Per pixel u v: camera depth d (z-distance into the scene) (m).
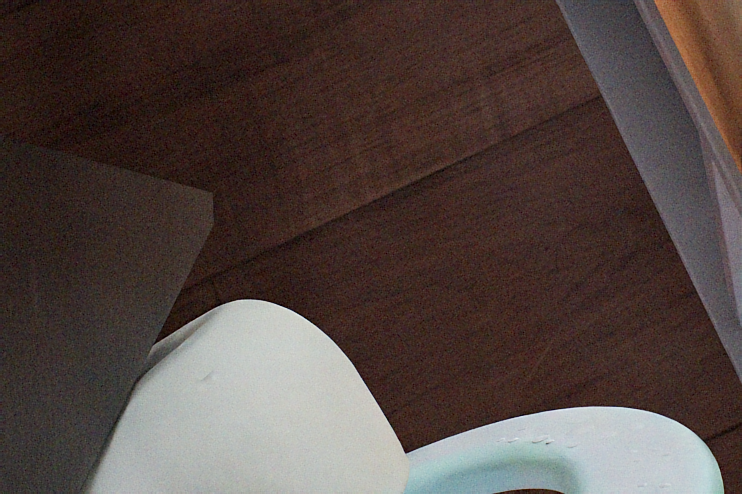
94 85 1.189
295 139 1.168
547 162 1.149
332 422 0.087
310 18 1.187
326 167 1.161
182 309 1.147
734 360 1.009
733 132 0.206
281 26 1.188
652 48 1.058
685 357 1.111
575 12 1.067
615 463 0.091
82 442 0.069
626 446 0.093
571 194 1.143
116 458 0.079
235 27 1.190
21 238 0.061
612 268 1.129
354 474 0.087
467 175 1.152
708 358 1.110
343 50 1.180
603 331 1.120
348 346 1.131
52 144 1.182
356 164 1.160
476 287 1.133
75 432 0.068
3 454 0.059
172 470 0.080
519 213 1.143
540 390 1.114
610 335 1.119
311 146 1.166
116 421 0.081
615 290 1.125
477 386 1.118
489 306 1.130
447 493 0.100
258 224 1.156
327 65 1.178
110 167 0.074
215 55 1.187
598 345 1.118
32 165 0.062
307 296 1.142
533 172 1.148
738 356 1.009
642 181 1.141
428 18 1.180
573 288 1.128
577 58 1.164
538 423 0.100
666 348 1.114
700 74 0.212
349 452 0.087
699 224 1.030
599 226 1.136
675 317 1.118
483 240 1.140
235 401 0.084
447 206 1.148
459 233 1.143
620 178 1.143
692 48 0.208
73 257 0.068
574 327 1.122
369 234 1.148
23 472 0.061
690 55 0.213
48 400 0.065
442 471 0.100
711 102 0.214
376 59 1.176
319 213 1.154
